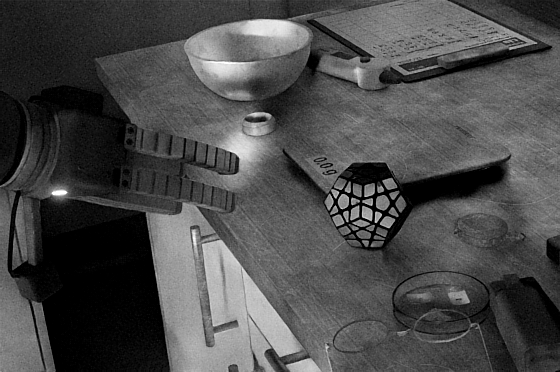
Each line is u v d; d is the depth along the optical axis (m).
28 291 0.848
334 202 1.183
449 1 1.871
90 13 2.825
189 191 0.880
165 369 2.644
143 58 1.767
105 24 2.849
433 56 1.657
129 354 2.711
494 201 1.261
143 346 2.735
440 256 1.168
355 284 1.134
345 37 1.761
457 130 1.390
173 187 0.868
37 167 0.819
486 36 1.711
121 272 3.054
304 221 1.259
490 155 1.321
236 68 1.519
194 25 2.931
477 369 0.994
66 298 2.961
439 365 1.004
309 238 1.224
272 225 1.257
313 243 1.214
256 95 1.557
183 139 0.879
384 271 1.151
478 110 1.483
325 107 1.535
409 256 1.173
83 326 2.836
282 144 1.442
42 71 2.838
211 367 1.715
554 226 1.201
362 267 1.162
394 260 1.169
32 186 0.830
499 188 1.287
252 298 1.396
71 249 3.045
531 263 1.141
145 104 1.600
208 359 1.722
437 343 1.034
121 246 3.094
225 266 1.486
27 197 0.844
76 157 0.818
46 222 2.994
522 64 1.610
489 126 1.436
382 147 1.366
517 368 0.978
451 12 1.822
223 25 1.653
